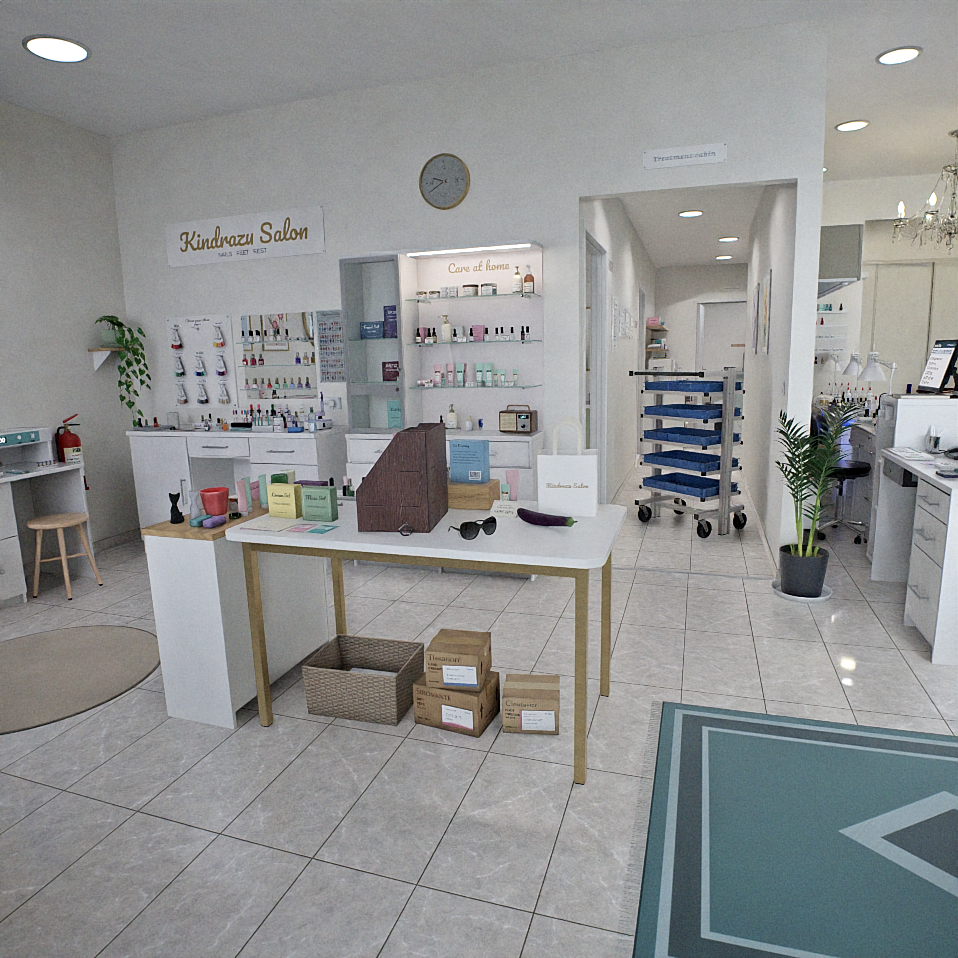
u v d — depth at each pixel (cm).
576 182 368.0
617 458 587.9
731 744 218.4
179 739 229.8
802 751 212.8
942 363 355.6
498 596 363.2
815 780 197.9
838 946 140.5
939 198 609.4
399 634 316.0
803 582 341.6
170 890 162.0
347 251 419.2
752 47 328.7
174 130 443.5
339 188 413.2
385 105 394.3
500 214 384.6
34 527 362.7
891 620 314.7
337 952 144.1
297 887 163.0
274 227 431.6
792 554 349.8
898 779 196.3
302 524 226.3
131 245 471.7
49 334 425.1
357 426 418.7
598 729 231.1
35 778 207.5
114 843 178.5
